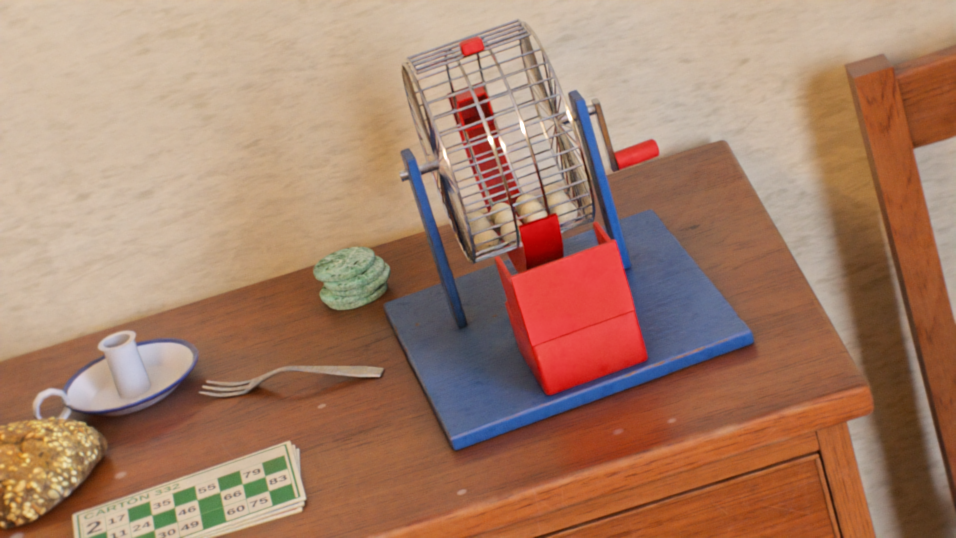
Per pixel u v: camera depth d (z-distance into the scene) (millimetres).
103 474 1943
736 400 1782
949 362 2191
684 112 2190
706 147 2171
